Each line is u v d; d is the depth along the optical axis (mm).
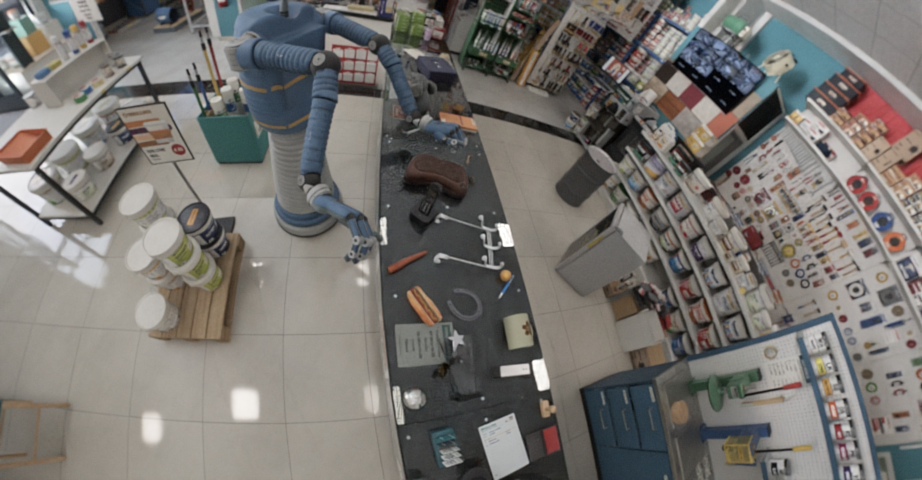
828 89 1434
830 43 1222
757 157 2729
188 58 2184
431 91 1378
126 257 806
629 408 1524
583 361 2238
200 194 1607
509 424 805
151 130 743
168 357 1050
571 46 4186
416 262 995
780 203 2471
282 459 1109
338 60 672
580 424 1914
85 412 598
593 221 3345
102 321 876
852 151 1370
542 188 3238
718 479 1101
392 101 1436
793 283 2293
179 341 1130
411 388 738
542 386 929
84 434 540
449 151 1374
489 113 3731
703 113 2851
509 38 4170
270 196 1880
